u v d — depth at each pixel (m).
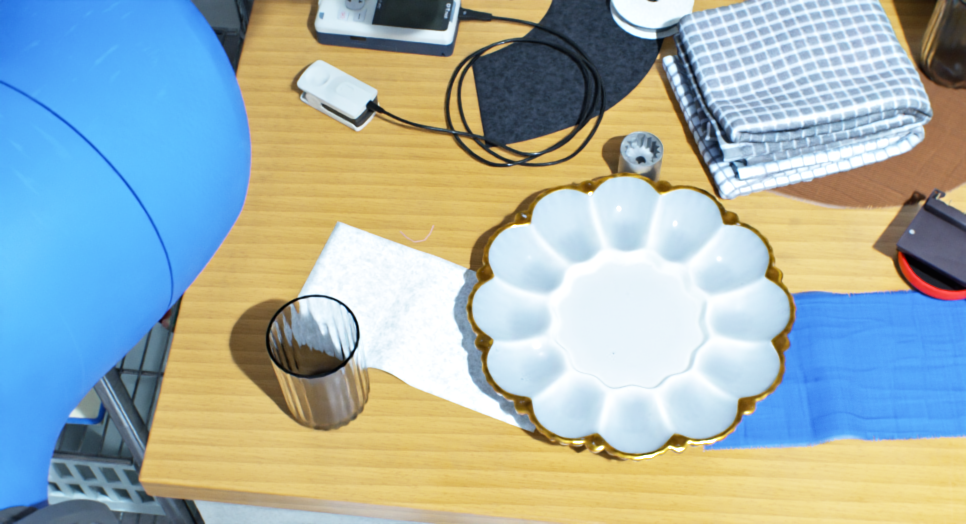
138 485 1.515
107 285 0.450
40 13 0.474
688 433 1.049
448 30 1.231
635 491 1.056
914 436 1.071
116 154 0.453
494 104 1.228
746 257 1.128
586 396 1.080
